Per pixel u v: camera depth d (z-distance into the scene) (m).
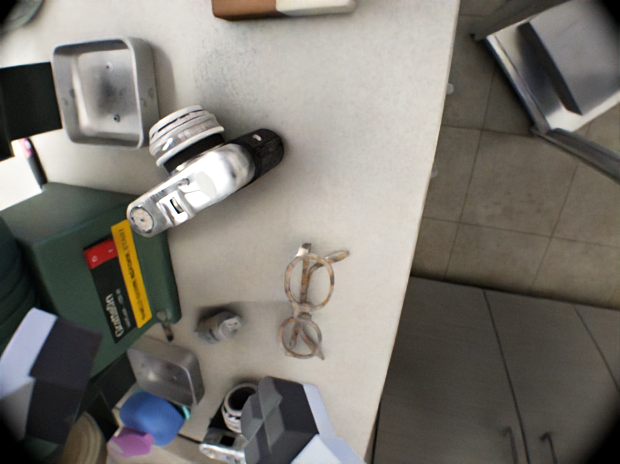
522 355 0.831
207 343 0.330
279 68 0.223
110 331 0.291
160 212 0.211
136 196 0.301
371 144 0.228
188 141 0.210
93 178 0.316
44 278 0.227
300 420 0.070
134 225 0.222
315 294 0.299
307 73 0.220
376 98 0.214
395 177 0.233
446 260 1.209
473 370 0.789
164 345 0.391
